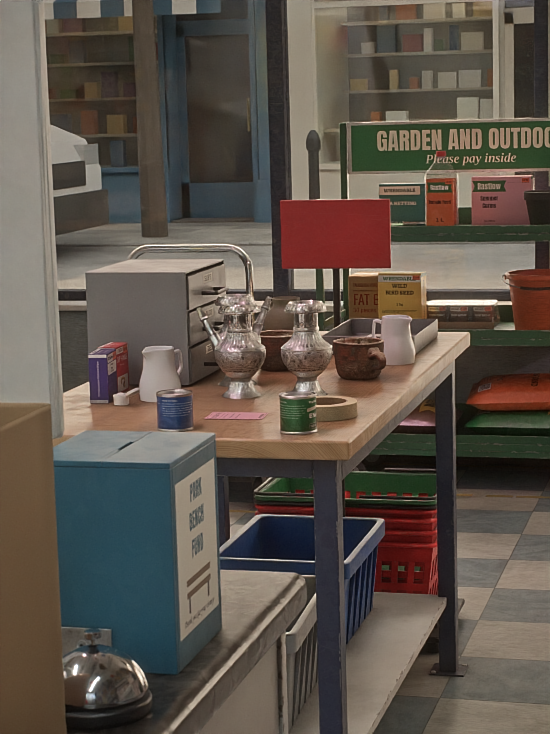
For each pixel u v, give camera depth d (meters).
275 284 6.611
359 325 4.051
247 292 5.697
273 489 4.479
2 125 1.627
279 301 3.985
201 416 3.090
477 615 4.576
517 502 5.812
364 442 2.948
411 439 5.977
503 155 6.174
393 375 3.478
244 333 3.258
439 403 4.035
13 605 1.208
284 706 1.782
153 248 5.750
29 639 1.235
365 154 6.294
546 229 5.758
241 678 1.533
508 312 6.262
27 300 1.647
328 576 2.917
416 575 4.291
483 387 6.017
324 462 2.889
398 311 6.056
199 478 1.506
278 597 1.679
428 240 5.858
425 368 3.555
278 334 3.638
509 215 6.063
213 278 3.536
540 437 5.867
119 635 1.463
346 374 3.432
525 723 3.790
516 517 5.610
